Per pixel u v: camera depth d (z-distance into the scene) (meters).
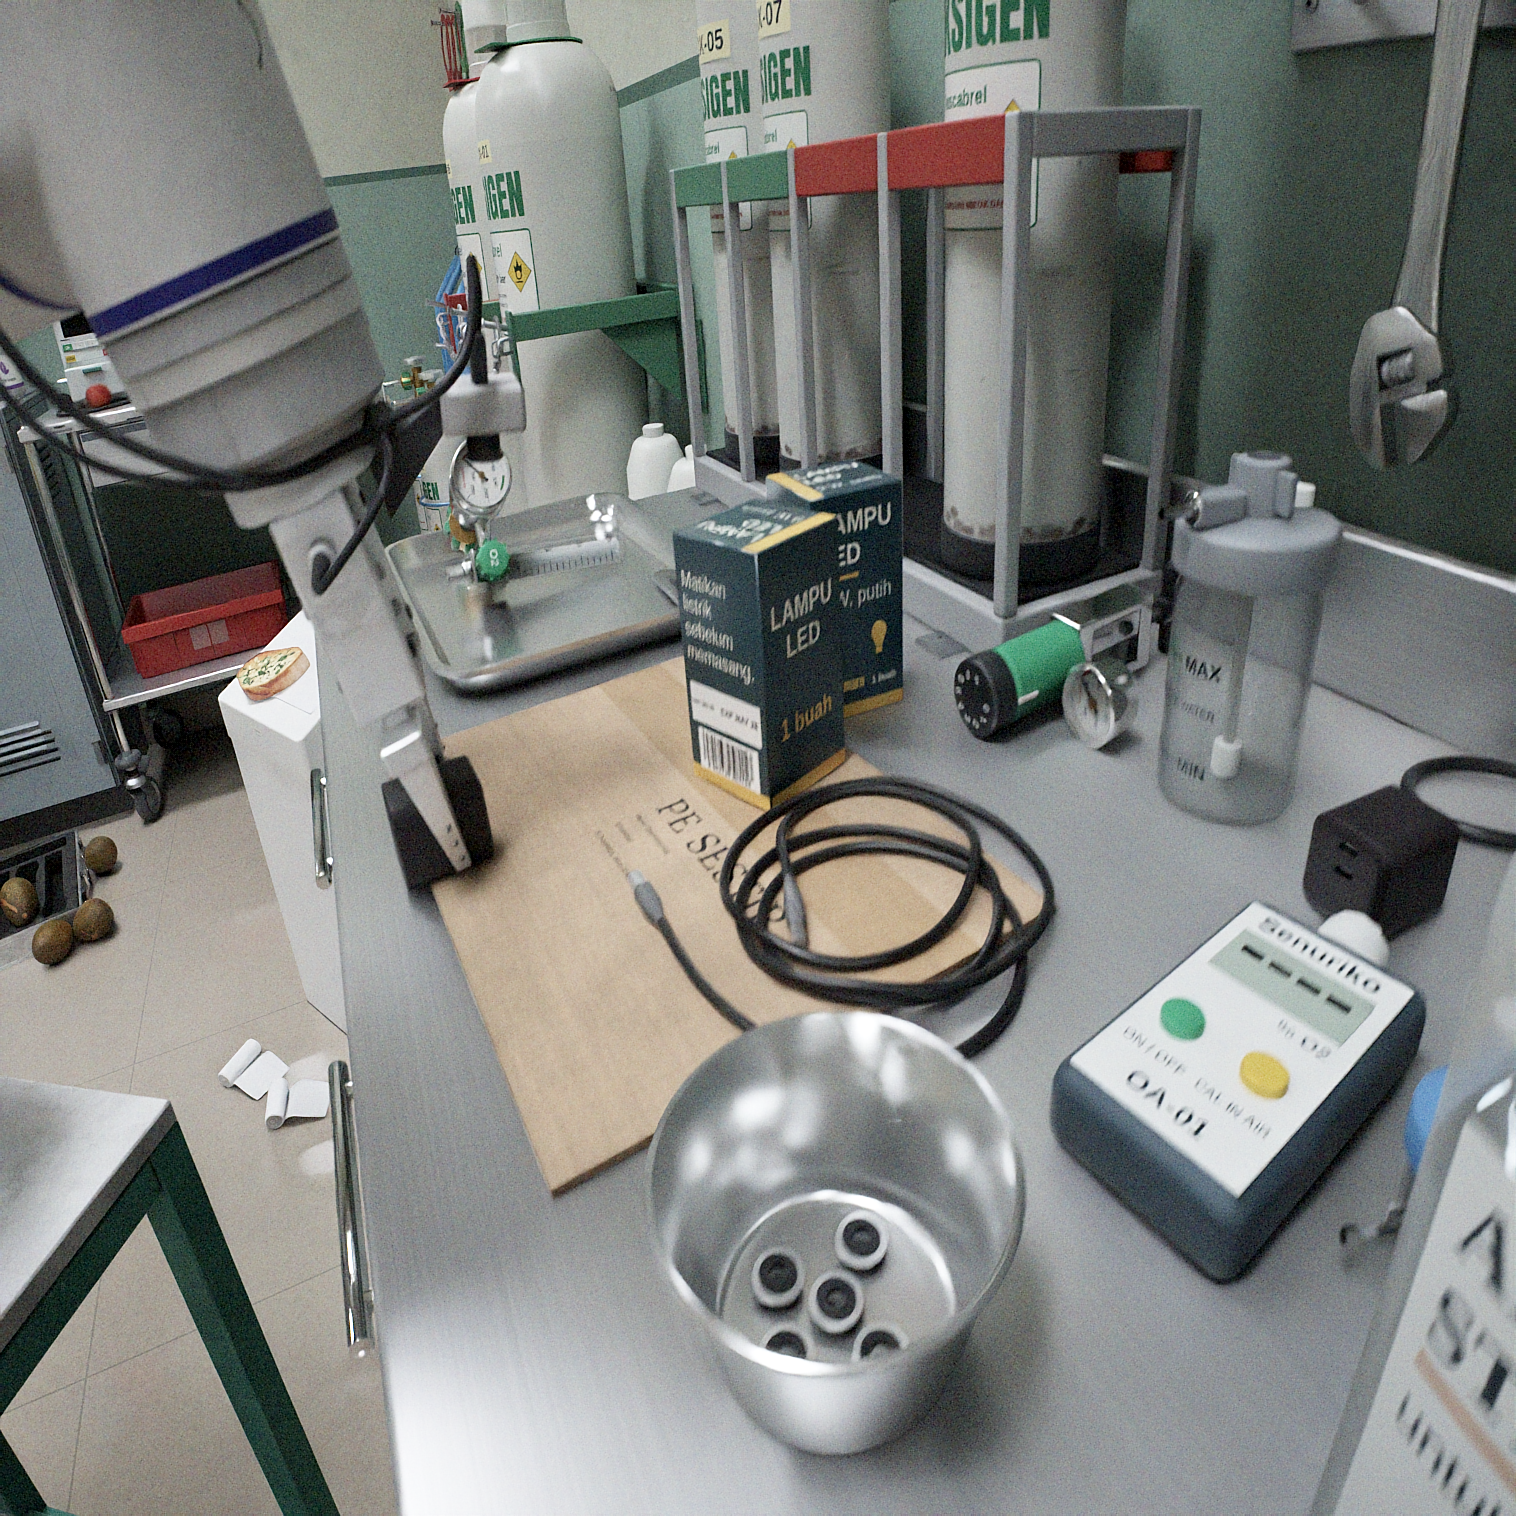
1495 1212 0.127
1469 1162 0.132
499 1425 0.256
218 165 0.311
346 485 0.396
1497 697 0.467
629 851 0.475
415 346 2.838
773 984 0.387
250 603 2.451
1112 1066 0.302
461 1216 0.313
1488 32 0.425
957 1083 0.277
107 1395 1.199
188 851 2.316
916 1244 0.291
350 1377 1.206
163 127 0.298
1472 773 0.473
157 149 0.299
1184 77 0.586
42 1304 0.537
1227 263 0.589
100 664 2.268
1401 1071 0.314
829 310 0.796
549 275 1.357
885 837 0.466
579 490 1.475
